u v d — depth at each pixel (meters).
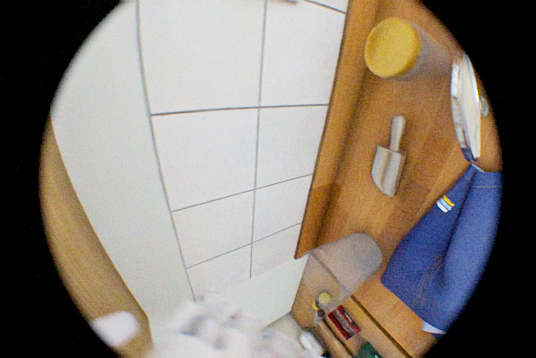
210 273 0.436
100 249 0.264
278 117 0.327
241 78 0.265
